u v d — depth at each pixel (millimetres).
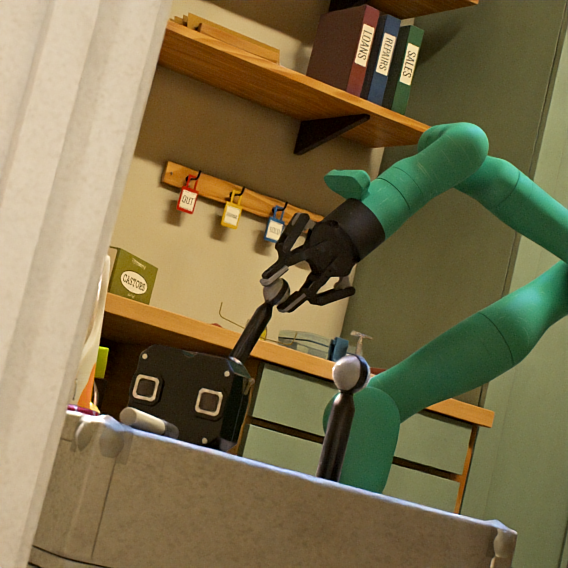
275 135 3666
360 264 3755
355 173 2062
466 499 3217
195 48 3301
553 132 3338
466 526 1375
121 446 1207
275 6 3670
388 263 3661
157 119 3520
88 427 1206
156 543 1225
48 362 911
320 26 3620
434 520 1358
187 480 1238
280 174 3672
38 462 908
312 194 3713
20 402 903
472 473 3225
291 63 3689
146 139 3506
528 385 3308
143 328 2892
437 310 3457
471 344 2180
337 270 2086
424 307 3499
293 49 3693
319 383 2966
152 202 3511
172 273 3533
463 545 1373
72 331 919
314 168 3717
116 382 3381
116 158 934
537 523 3315
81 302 922
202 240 3571
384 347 3582
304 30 3708
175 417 1555
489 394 3248
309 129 3655
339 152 3751
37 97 897
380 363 3578
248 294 3627
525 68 3437
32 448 906
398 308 3579
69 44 907
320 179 3724
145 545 1220
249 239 3630
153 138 3514
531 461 3310
